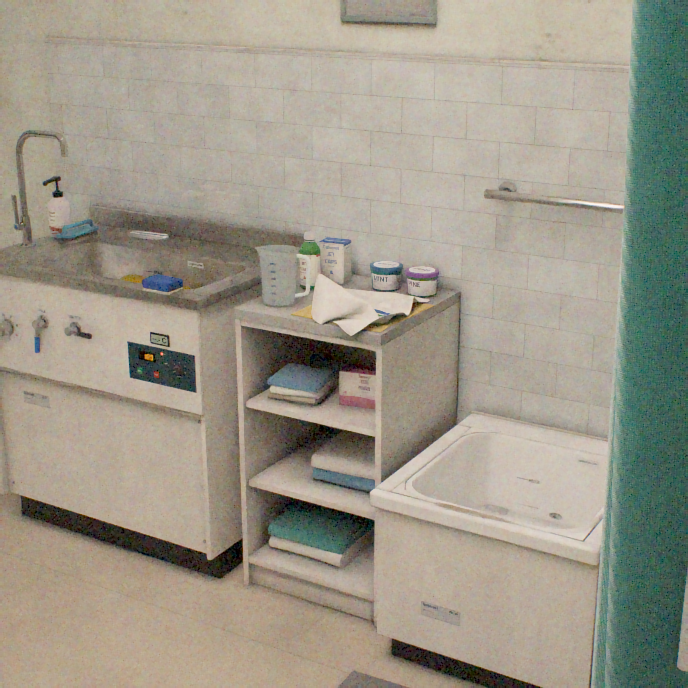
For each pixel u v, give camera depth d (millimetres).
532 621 2795
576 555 2658
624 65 2919
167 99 3682
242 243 3660
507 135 3124
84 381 3434
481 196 3213
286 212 3567
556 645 2779
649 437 1128
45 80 3938
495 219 3211
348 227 3466
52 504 3725
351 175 3410
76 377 3447
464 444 3225
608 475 1291
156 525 3503
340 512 3494
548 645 2791
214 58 3545
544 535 2696
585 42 2954
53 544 3688
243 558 3423
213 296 3167
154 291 3172
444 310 3253
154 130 3744
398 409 3104
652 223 1056
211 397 3254
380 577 3000
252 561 3408
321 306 3047
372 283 3331
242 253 3579
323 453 3312
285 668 3051
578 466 3144
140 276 3574
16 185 4150
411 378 3142
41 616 3291
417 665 3062
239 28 3479
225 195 3669
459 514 2799
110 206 3934
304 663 3072
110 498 3575
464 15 3101
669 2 988
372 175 3374
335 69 3339
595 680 1375
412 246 3371
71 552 3639
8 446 3757
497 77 3092
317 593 3338
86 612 3310
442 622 2937
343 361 3573
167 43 3626
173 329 3194
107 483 3563
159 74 3670
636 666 1219
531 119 3076
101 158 3894
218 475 3348
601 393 3193
